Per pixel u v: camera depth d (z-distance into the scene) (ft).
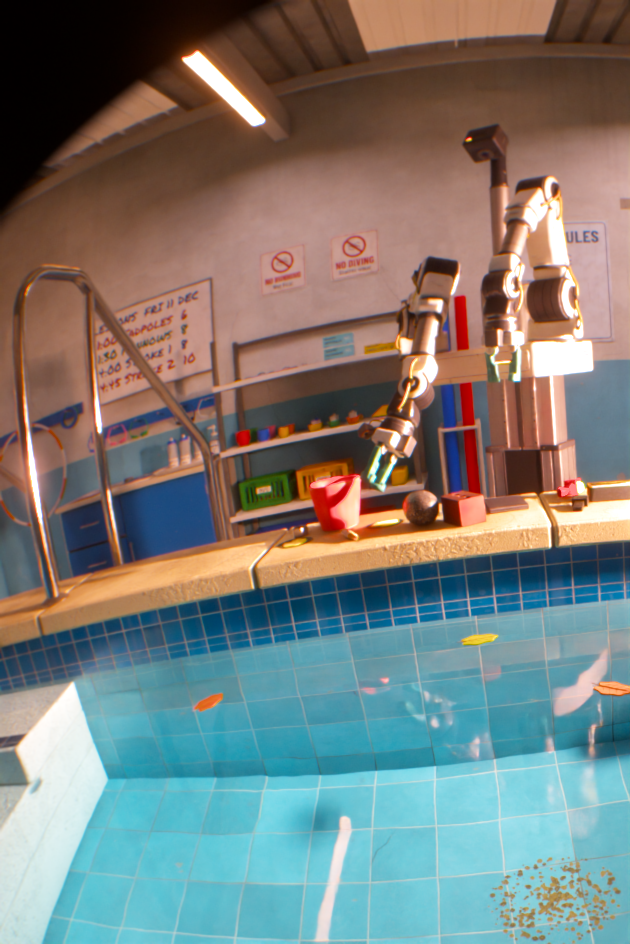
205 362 11.158
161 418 11.423
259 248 10.345
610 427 13.361
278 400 11.930
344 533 4.111
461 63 9.080
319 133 9.350
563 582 4.258
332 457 12.685
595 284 11.945
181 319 10.590
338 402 12.209
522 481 6.042
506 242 3.981
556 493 4.784
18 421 3.134
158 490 10.611
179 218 9.512
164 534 11.001
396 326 11.733
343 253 10.794
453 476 12.122
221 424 10.647
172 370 11.045
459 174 10.428
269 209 9.974
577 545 4.105
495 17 7.405
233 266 10.390
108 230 9.092
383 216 10.593
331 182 9.992
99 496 10.311
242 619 3.999
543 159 10.521
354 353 10.948
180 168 8.899
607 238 11.515
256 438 11.656
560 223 4.331
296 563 3.852
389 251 10.977
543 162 10.555
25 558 11.923
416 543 3.934
